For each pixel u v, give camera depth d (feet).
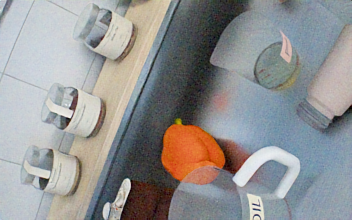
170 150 1.249
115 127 1.549
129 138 1.999
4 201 1.706
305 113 0.969
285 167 1.106
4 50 1.569
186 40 1.878
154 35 1.578
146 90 2.036
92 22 1.479
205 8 1.842
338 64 0.895
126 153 1.967
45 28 1.685
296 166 0.930
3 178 1.685
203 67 1.665
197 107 1.593
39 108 1.756
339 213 0.897
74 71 1.844
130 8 1.867
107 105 1.634
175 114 1.713
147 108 1.953
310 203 0.985
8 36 1.566
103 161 1.544
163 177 1.611
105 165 2.029
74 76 1.850
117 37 1.566
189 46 1.832
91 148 1.616
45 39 1.699
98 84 1.832
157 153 1.719
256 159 0.830
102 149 1.529
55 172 1.505
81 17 1.588
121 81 1.601
